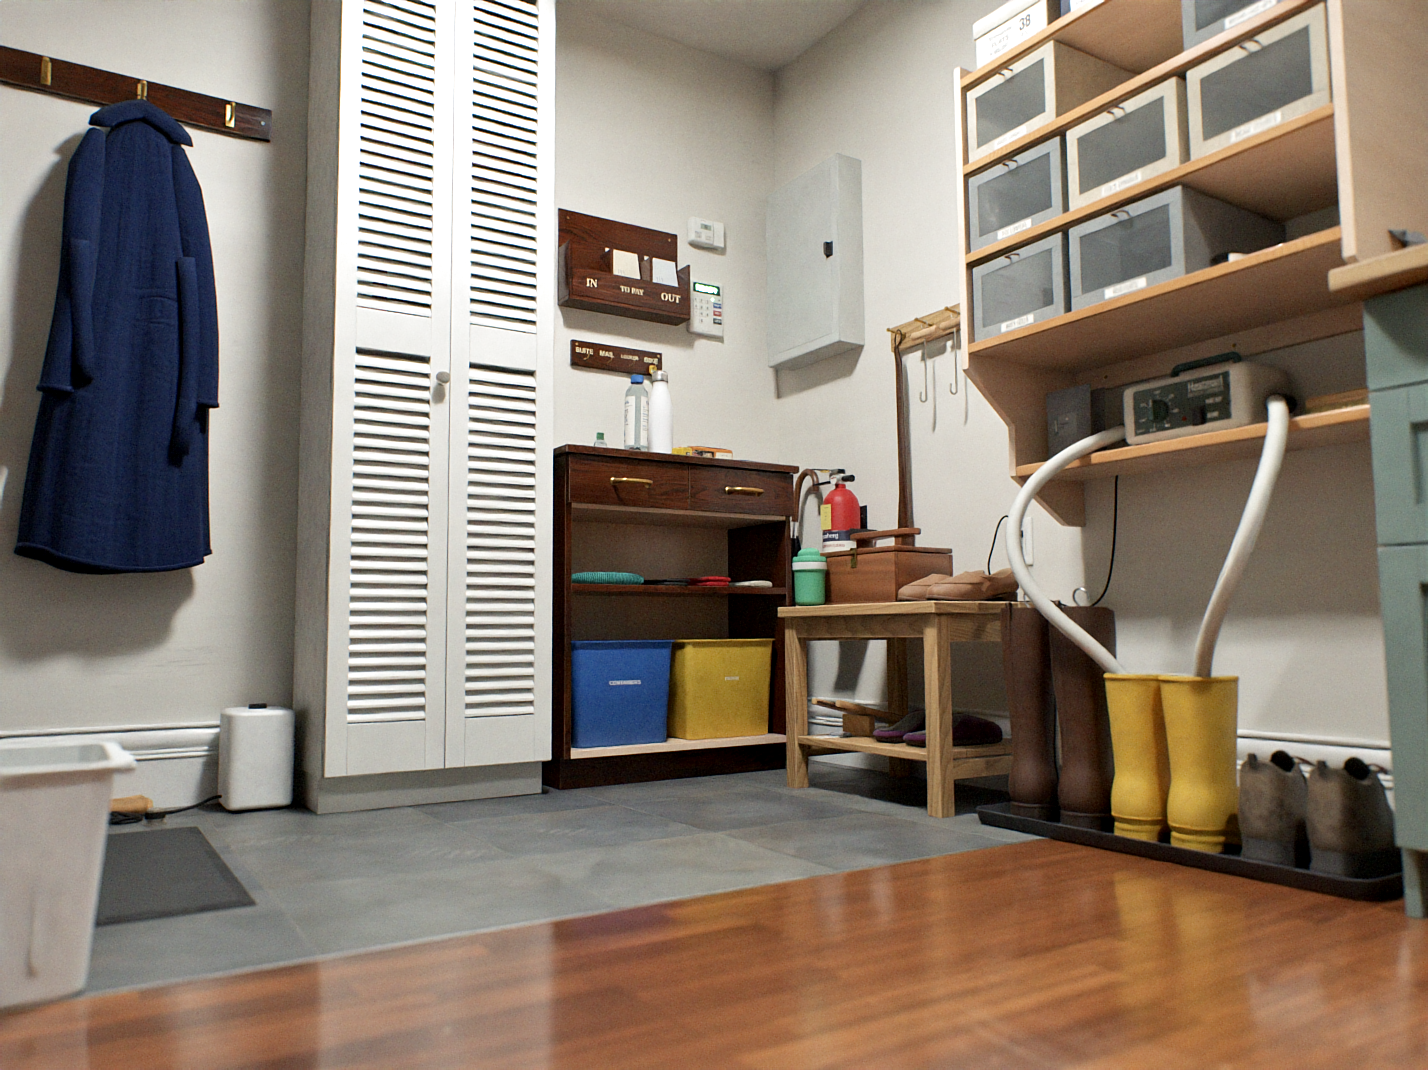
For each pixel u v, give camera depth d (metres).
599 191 3.126
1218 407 1.897
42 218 2.356
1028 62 2.114
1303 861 1.676
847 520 2.939
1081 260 2.020
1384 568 1.429
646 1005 1.096
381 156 2.474
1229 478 2.091
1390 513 1.426
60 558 2.210
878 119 3.047
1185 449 1.930
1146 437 2.024
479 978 1.186
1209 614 1.695
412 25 2.825
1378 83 1.632
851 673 3.054
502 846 1.916
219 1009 1.094
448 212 2.483
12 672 2.262
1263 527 2.028
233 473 2.527
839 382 3.153
